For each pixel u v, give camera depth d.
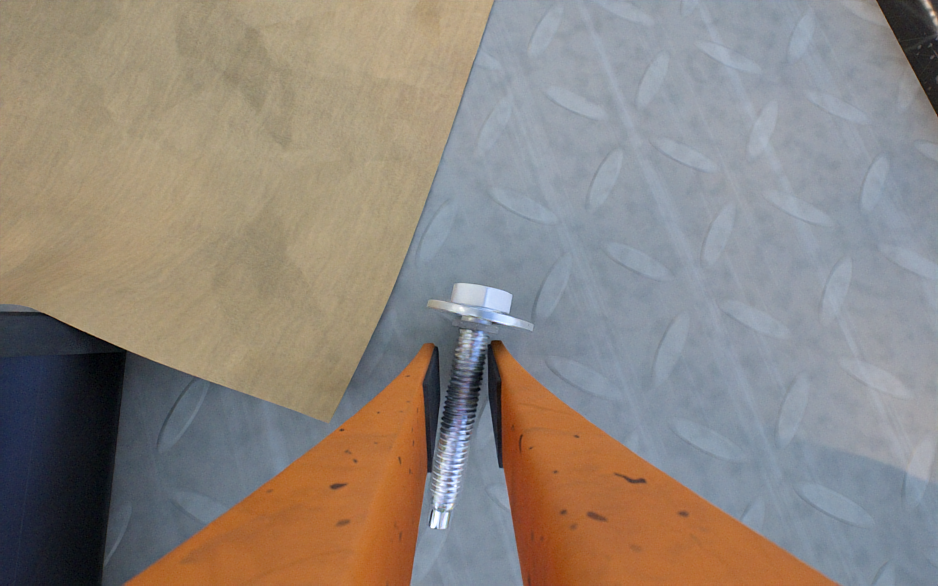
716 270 0.124
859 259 0.126
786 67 0.135
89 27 0.130
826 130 0.132
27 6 0.130
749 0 0.139
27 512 0.083
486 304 0.095
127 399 0.114
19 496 0.082
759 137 0.131
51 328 0.088
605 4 0.137
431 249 0.123
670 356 0.119
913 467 0.116
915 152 0.132
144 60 0.128
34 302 0.089
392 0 0.134
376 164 0.125
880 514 0.114
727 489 0.114
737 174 0.129
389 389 0.071
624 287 0.122
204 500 0.110
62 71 0.127
